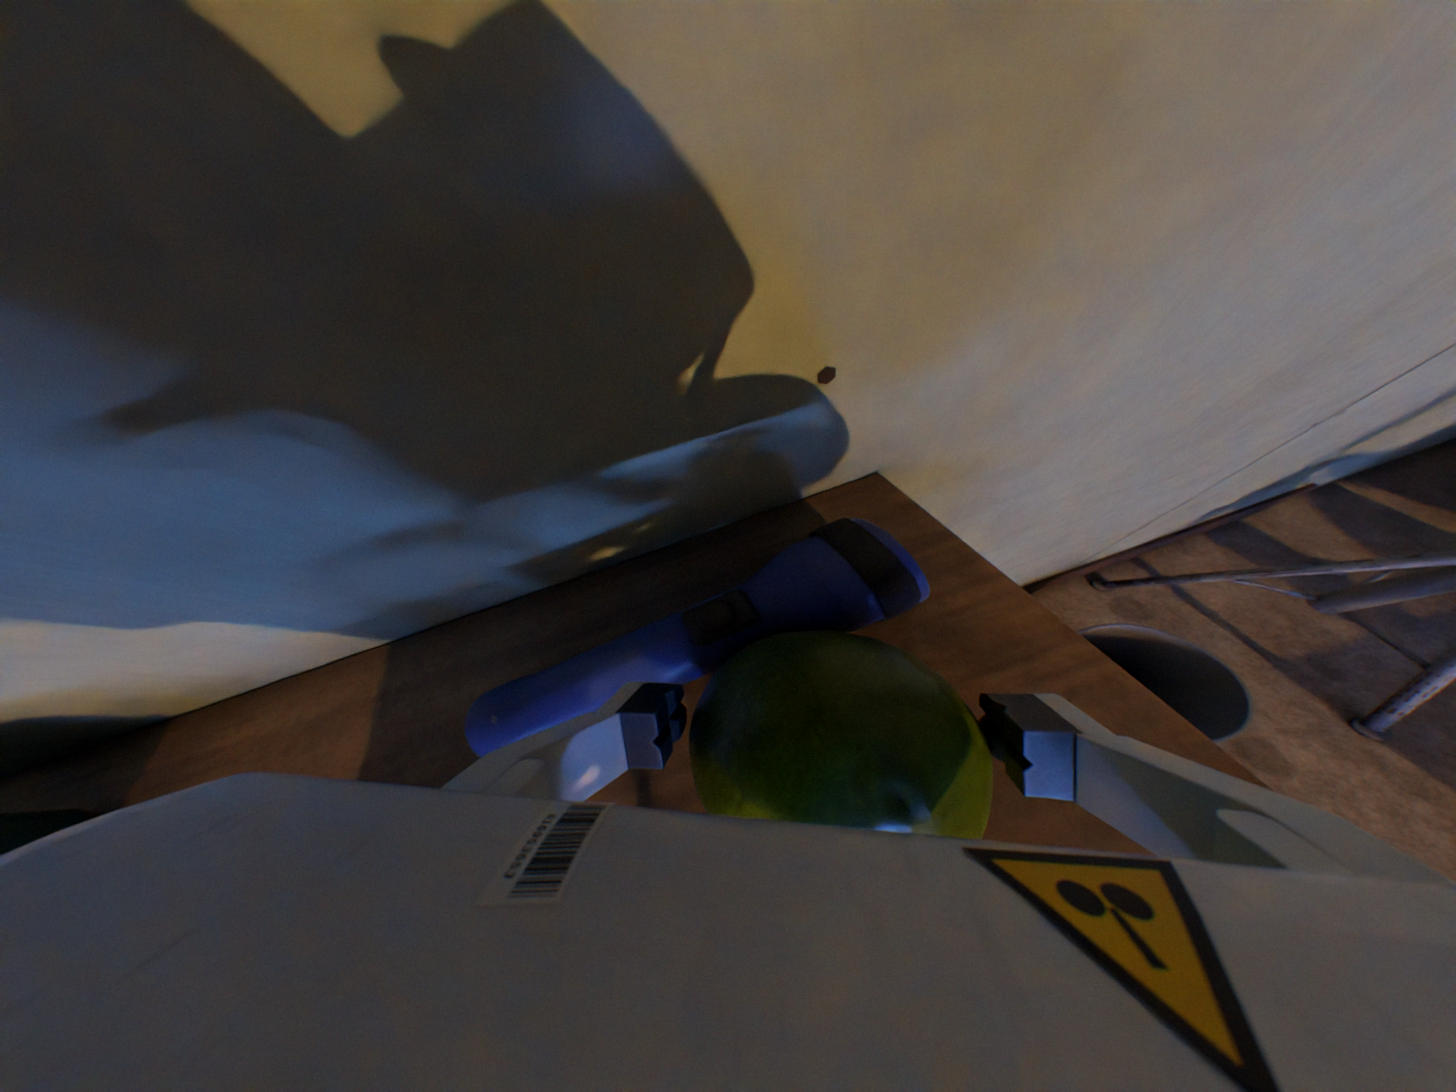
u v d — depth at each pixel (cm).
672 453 14.0
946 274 11.1
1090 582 93.8
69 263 6.1
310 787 5.1
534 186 6.9
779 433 14.9
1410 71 10.2
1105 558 84.1
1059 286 12.9
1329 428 43.8
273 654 17.2
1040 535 45.1
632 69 6.1
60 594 11.2
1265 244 14.2
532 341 9.2
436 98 5.8
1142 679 75.3
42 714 15.8
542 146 6.6
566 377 10.3
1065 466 27.8
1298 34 8.6
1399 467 96.2
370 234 6.8
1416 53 9.8
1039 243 11.2
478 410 10.3
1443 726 65.2
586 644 16.7
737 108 6.9
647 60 6.1
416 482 11.7
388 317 7.9
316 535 12.2
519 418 10.9
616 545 18.2
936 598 14.6
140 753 18.0
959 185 9.2
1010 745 7.2
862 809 6.0
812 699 7.0
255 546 11.8
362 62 5.4
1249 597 84.3
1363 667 72.5
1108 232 11.6
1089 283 13.2
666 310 9.6
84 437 8.1
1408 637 74.0
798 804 6.1
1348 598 64.7
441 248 7.3
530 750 6.5
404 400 9.5
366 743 15.8
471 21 5.3
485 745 11.7
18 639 12.1
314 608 15.3
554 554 17.3
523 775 5.9
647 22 5.8
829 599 11.2
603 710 8.0
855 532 12.0
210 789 5.1
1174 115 9.3
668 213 7.9
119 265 6.2
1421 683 59.1
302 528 11.8
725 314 10.1
